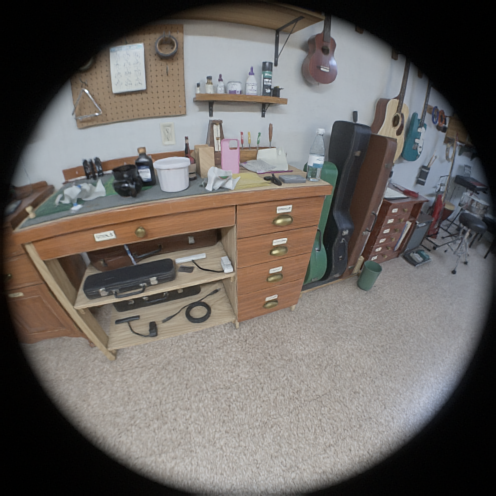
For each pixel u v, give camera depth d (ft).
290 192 2.446
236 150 2.618
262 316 4.233
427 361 3.197
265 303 3.693
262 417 2.661
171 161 2.116
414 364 3.193
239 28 2.416
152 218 2.077
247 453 2.231
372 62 3.332
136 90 2.461
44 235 1.619
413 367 3.146
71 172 2.716
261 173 2.905
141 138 2.956
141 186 2.082
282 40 2.708
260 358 3.473
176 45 2.155
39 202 2.321
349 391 2.937
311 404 2.808
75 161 2.703
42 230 1.586
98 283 2.463
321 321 4.142
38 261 1.796
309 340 3.778
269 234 2.798
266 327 4.014
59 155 2.530
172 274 2.789
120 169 2.023
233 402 2.838
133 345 3.167
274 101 3.036
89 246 1.957
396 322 4.051
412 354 3.375
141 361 3.263
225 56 2.647
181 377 3.112
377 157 3.315
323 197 2.770
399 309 4.352
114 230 1.982
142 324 3.477
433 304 4.417
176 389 2.938
